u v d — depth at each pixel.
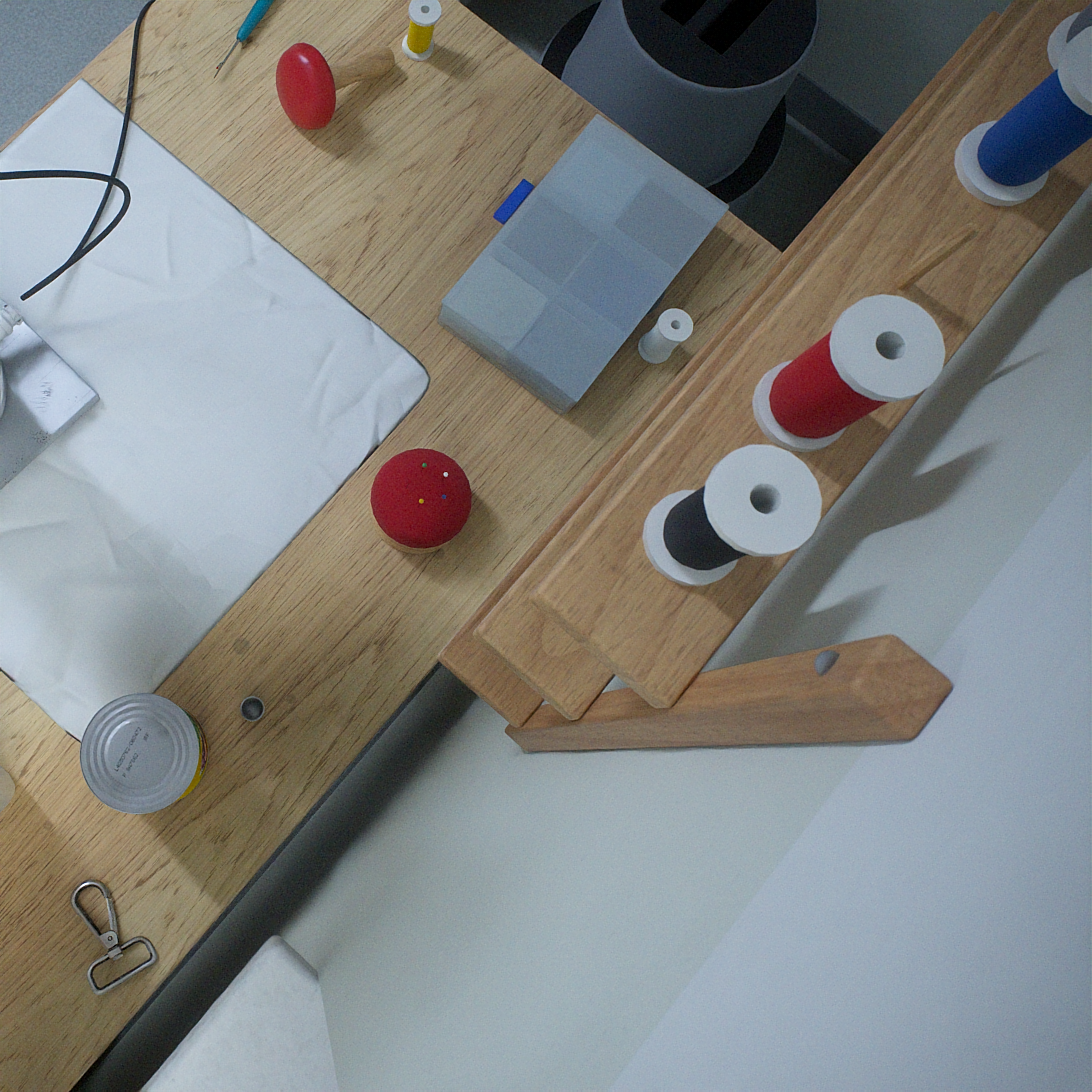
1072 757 0.145
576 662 0.357
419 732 0.981
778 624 0.301
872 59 1.523
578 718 0.354
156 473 0.775
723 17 1.459
